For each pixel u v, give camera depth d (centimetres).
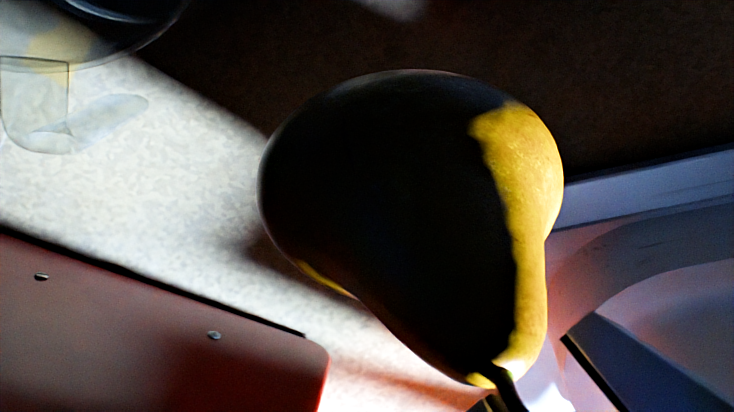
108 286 45.2
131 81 42.9
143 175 44.9
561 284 42.2
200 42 41.9
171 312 45.2
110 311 43.1
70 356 38.5
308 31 41.4
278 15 41.2
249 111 43.2
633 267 37.6
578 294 39.3
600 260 40.2
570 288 40.7
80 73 42.8
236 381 41.5
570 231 42.7
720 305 35.7
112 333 41.4
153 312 44.5
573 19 40.6
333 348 48.7
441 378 49.2
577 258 42.4
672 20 40.4
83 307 42.5
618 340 14.1
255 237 46.1
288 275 46.9
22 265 44.0
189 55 42.2
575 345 14.7
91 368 38.2
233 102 43.1
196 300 47.4
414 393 49.7
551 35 40.9
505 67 41.7
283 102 42.9
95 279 45.4
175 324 44.2
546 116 42.6
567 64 41.5
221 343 44.2
